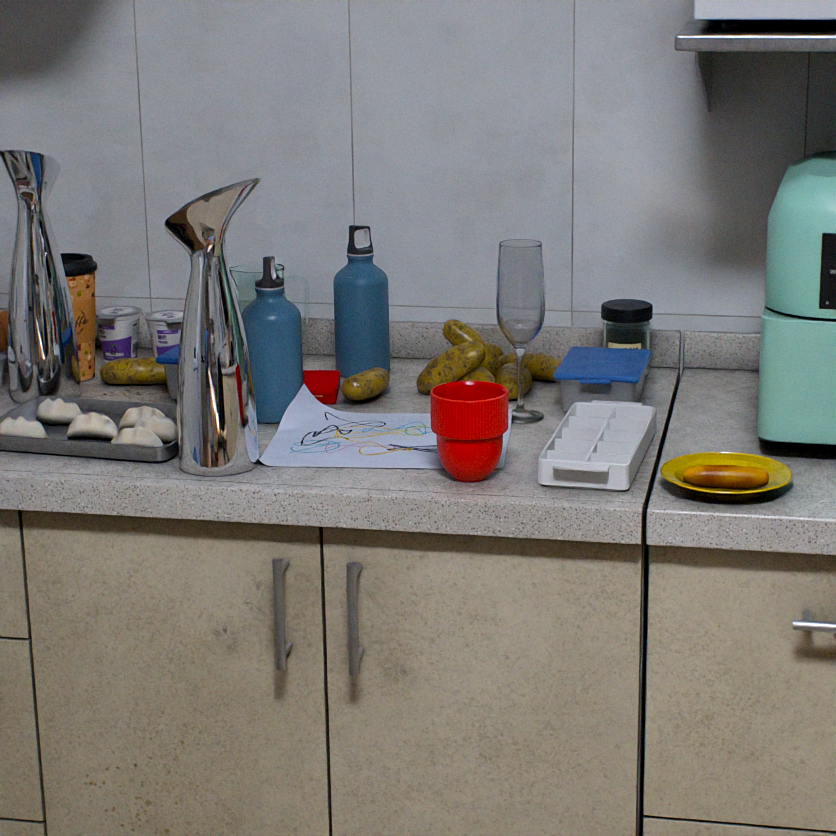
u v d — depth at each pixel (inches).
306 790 82.52
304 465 80.83
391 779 81.50
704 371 95.55
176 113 98.52
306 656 80.63
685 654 77.04
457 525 76.46
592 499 75.97
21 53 99.32
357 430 85.98
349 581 77.59
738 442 83.37
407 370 96.61
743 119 92.66
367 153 97.04
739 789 78.27
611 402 85.63
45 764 84.90
